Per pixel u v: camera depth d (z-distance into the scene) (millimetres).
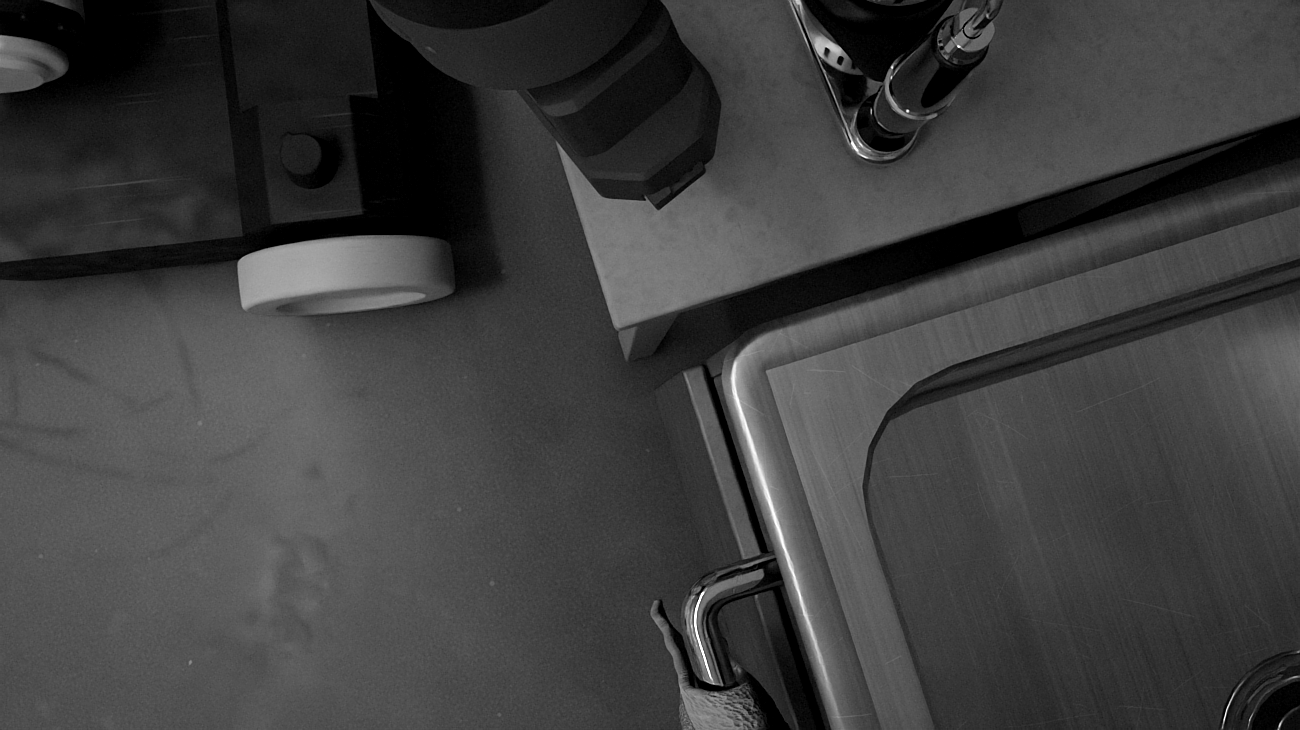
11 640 1314
